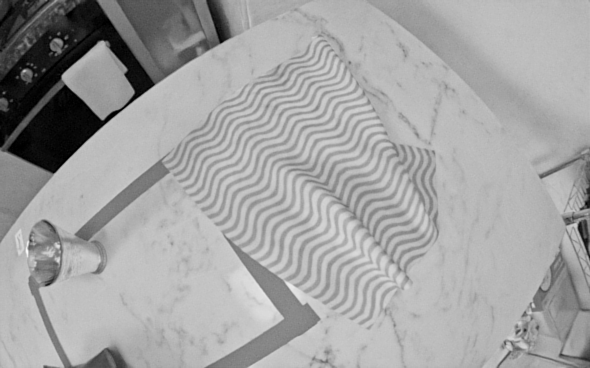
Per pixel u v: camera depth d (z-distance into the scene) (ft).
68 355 0.731
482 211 0.932
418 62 1.187
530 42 1.524
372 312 0.829
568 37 1.082
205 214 0.956
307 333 0.817
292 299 0.858
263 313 0.844
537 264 0.828
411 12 2.680
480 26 1.965
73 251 0.680
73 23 1.403
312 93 1.114
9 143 1.487
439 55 2.787
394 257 0.890
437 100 1.109
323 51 1.161
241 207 0.964
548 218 0.896
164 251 0.917
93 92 1.975
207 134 1.064
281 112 1.086
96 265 0.840
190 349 0.794
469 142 1.036
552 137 1.834
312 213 0.931
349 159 1.004
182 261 0.905
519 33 1.582
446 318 0.802
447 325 0.792
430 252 0.892
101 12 1.539
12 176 1.848
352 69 1.164
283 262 0.898
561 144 1.743
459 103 1.106
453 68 2.719
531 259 0.841
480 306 0.802
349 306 0.841
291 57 1.193
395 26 1.280
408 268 0.874
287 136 1.050
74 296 0.838
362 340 0.800
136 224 0.951
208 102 1.121
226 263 0.903
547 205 0.918
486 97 2.505
